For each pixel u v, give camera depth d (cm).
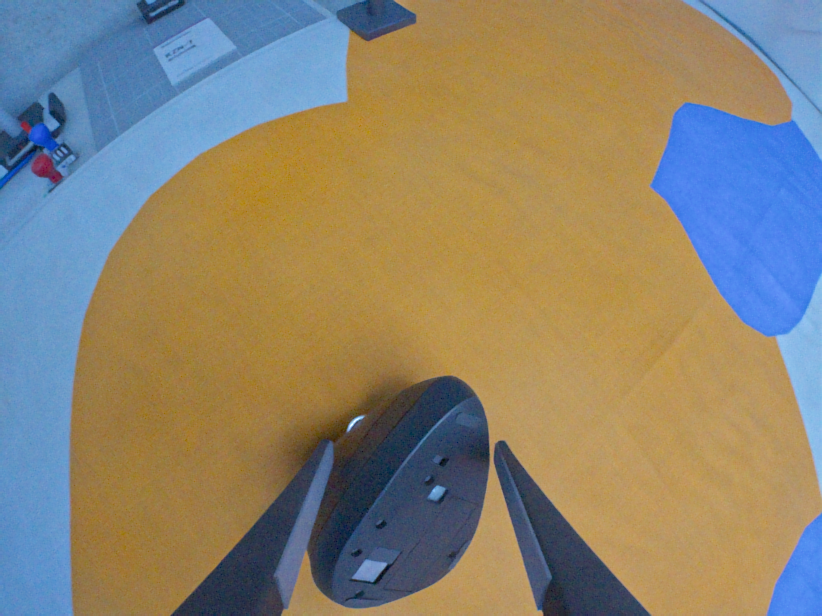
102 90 41.7
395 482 13.3
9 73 38.5
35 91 45.1
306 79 29.1
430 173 26.2
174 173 26.2
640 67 31.6
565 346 22.9
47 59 42.5
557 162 26.9
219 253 24.2
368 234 24.7
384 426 15.0
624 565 18.9
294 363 22.3
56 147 36.2
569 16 33.7
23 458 19.3
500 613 18.2
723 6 38.0
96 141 38.5
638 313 23.6
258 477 20.3
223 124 27.6
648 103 29.9
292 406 21.6
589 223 25.5
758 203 27.2
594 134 28.0
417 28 31.6
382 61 29.8
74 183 26.2
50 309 22.7
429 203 25.5
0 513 17.7
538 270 24.3
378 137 27.1
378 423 15.5
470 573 19.0
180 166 26.4
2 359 21.3
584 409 21.8
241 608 6.7
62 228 24.8
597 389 22.2
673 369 22.6
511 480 12.7
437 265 24.2
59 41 41.8
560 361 22.6
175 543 18.7
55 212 25.3
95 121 39.7
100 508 18.9
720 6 38.4
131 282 23.5
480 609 18.3
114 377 21.5
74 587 16.9
